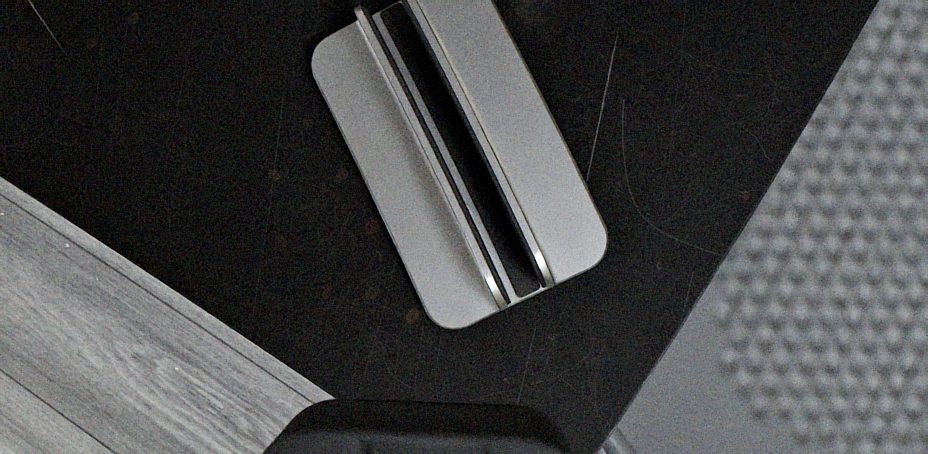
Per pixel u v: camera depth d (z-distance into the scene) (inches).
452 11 18.58
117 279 52.96
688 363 27.20
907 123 24.87
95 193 21.83
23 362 55.21
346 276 20.26
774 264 26.53
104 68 21.46
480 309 19.05
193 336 51.94
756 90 17.27
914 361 25.62
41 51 21.90
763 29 17.08
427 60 18.93
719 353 27.02
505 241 18.83
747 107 17.36
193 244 21.23
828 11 16.62
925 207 25.11
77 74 21.68
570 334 18.94
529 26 18.54
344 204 20.12
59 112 21.90
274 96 20.34
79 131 21.80
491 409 6.28
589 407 18.96
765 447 26.70
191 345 52.02
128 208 21.62
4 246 54.89
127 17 21.17
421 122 17.87
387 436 5.68
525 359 19.28
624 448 27.13
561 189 18.30
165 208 21.35
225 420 51.84
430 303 19.35
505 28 18.30
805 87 16.95
